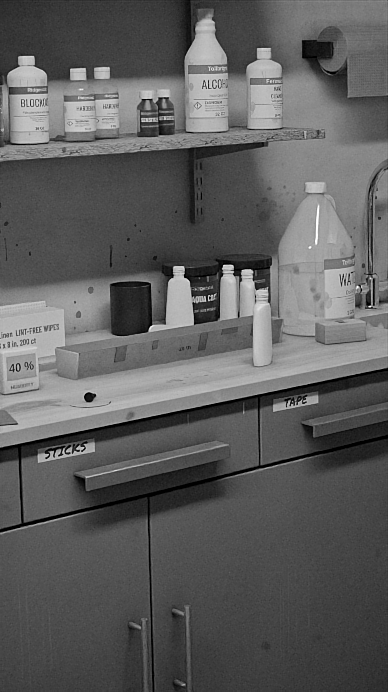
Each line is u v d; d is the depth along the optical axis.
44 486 2.506
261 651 2.865
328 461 2.911
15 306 3.010
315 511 2.906
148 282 3.242
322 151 3.629
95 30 3.182
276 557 2.858
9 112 2.936
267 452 2.809
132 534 2.634
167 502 2.674
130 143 2.954
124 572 2.634
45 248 3.174
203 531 2.736
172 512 2.684
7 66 3.061
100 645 2.622
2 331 2.943
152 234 3.344
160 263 3.368
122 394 2.669
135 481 2.624
